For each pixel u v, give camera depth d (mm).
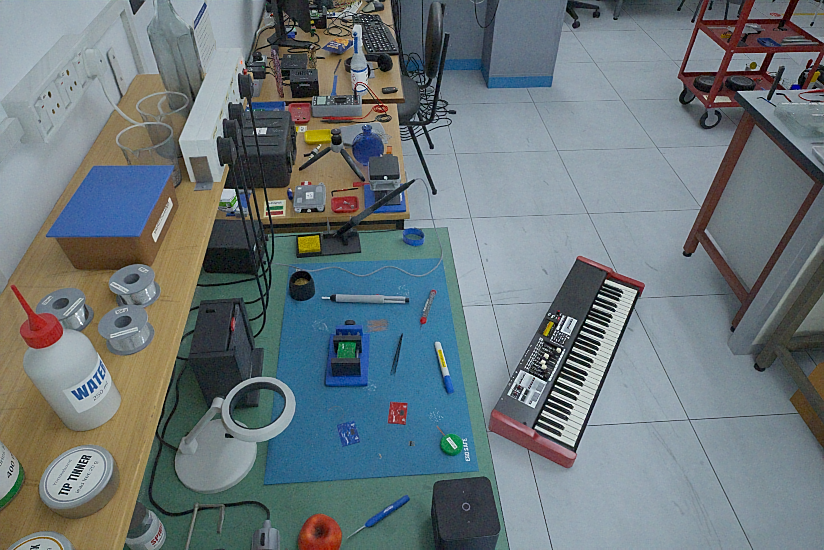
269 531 944
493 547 922
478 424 1150
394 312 1366
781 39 3317
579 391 2051
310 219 1654
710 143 3420
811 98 2159
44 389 561
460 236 2765
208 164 928
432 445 1113
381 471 1073
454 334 1319
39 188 874
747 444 1970
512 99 3801
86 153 1024
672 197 3017
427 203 2955
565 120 3603
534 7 3570
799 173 1989
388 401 1185
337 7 2895
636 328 2349
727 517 1786
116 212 779
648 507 1806
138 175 843
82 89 944
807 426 2024
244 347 1177
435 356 1272
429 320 1349
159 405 649
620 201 2986
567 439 1911
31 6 873
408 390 1205
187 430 1133
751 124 2202
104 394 605
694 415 2052
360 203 1699
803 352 2267
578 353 2164
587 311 2304
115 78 1156
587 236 2775
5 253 787
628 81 4018
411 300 1396
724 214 2422
